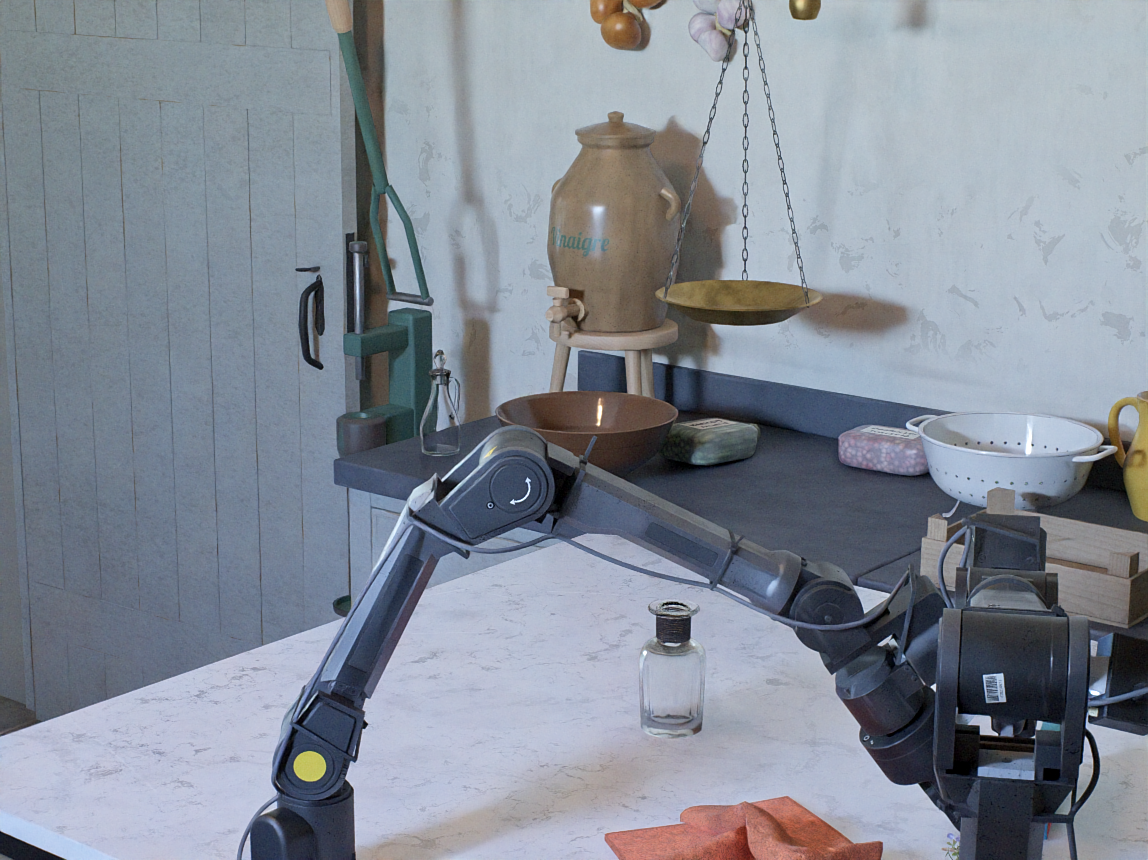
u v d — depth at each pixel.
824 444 3.386
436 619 2.538
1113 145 3.066
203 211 4.007
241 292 3.989
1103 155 3.078
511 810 2.017
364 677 1.797
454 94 3.799
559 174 3.687
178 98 3.988
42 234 4.283
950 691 1.256
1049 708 1.252
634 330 3.373
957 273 3.255
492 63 3.733
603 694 2.306
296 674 2.359
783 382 3.483
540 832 1.970
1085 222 3.113
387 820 1.993
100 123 4.126
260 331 3.979
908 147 3.267
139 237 4.121
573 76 3.631
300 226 3.871
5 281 4.442
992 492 2.812
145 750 2.150
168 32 3.975
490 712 2.254
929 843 1.952
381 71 3.894
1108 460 3.139
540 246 3.742
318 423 3.936
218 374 4.064
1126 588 2.543
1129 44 3.024
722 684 2.337
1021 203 3.169
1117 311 3.108
